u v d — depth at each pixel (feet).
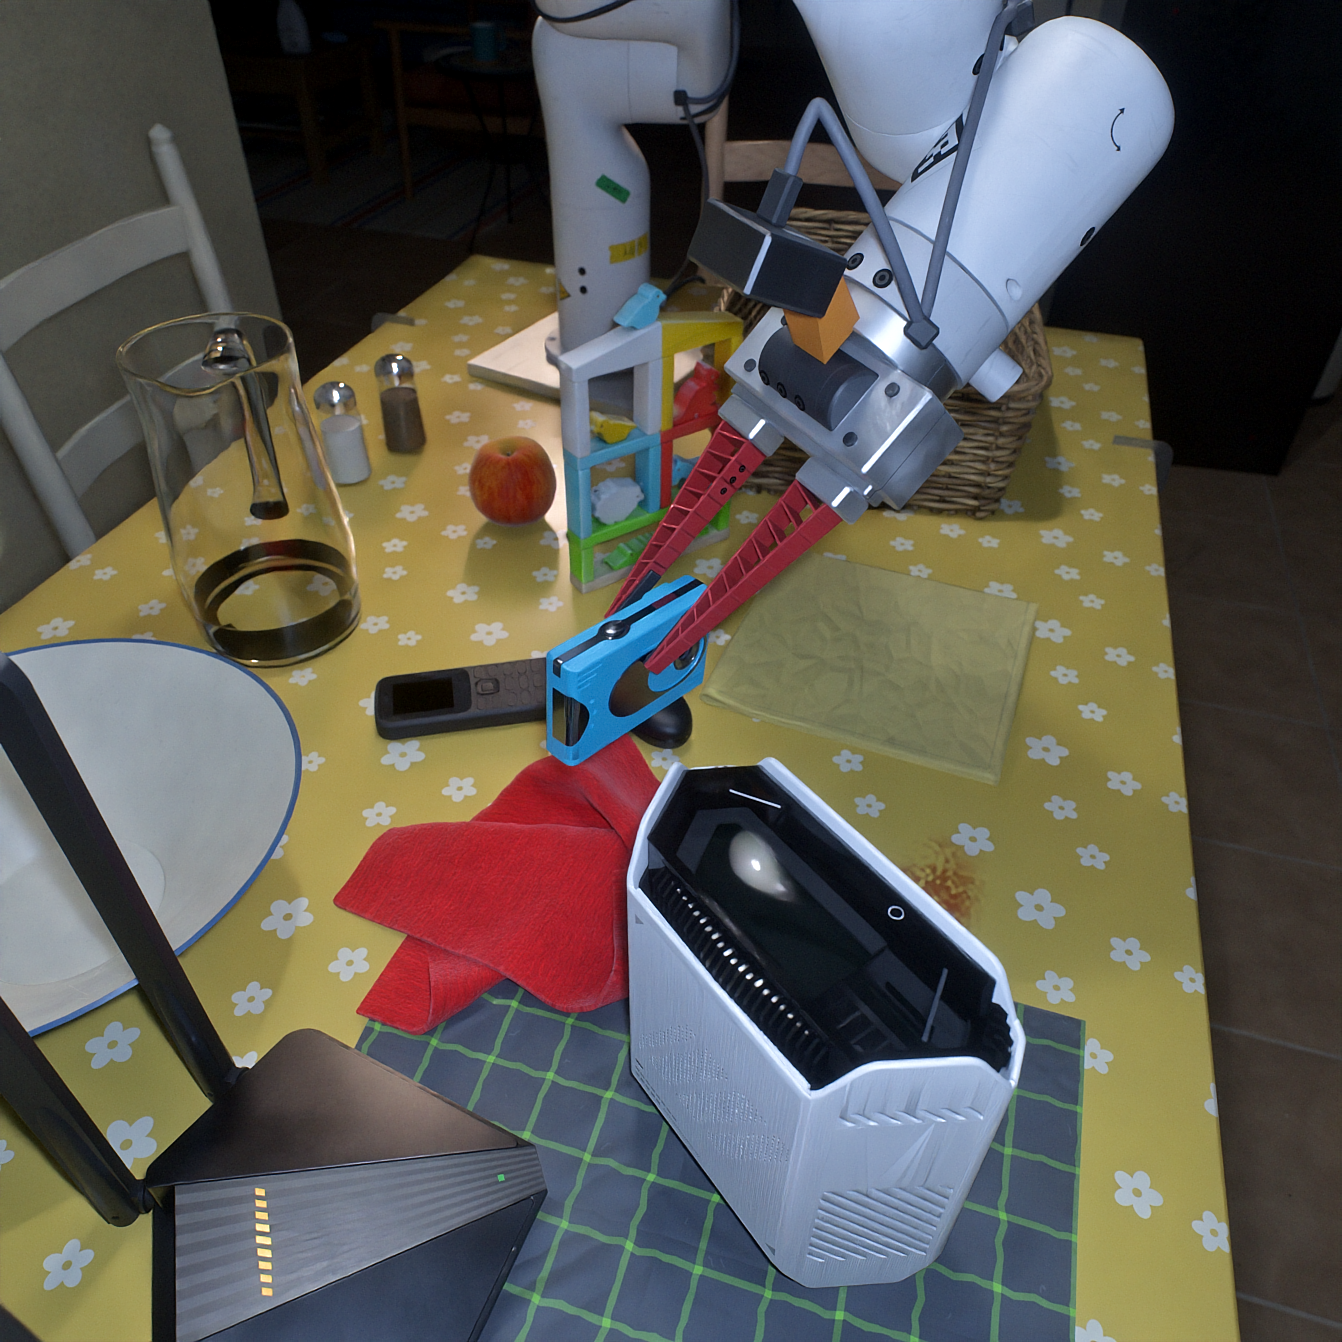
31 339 5.254
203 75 5.999
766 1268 1.425
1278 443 7.861
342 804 2.063
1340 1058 4.350
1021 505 2.955
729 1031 1.176
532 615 2.537
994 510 2.886
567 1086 1.621
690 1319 1.378
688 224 12.410
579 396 2.254
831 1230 1.281
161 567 2.669
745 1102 1.219
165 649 1.992
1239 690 6.113
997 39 1.340
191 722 1.953
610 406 3.316
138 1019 1.701
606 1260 1.431
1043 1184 1.516
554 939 1.774
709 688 2.293
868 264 1.380
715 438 1.587
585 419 2.300
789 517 1.454
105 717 1.977
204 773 1.913
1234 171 6.799
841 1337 1.364
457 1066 1.644
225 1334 1.243
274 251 11.521
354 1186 1.409
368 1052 1.660
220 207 6.340
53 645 1.984
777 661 2.395
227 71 12.793
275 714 1.864
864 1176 1.188
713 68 2.850
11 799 1.916
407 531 2.812
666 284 4.216
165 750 1.957
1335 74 6.370
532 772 2.029
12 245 5.048
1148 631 2.521
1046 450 3.202
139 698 1.982
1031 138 1.310
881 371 1.392
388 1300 1.312
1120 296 7.422
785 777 1.342
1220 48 6.401
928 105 1.421
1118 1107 1.610
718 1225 1.468
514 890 1.844
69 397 5.549
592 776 1.978
